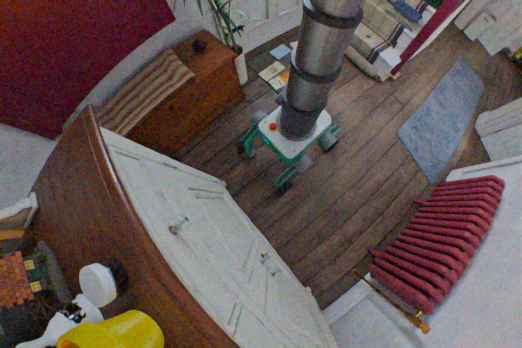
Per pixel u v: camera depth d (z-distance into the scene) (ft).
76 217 0.599
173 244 0.817
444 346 0.987
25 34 0.563
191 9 2.360
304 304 2.159
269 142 2.701
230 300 0.865
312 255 3.614
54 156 0.658
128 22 1.311
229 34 2.613
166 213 0.960
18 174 0.908
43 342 0.245
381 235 3.560
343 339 2.333
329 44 0.950
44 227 0.607
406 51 3.135
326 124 2.616
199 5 1.766
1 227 0.429
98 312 0.522
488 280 1.094
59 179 0.634
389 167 3.753
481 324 0.801
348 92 4.061
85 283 0.421
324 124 2.618
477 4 2.760
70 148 0.651
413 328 1.570
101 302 0.410
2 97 0.680
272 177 3.888
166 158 1.578
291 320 1.362
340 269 3.526
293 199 3.800
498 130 2.843
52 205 0.619
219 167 3.983
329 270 3.541
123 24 1.290
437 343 1.094
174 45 2.829
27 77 0.829
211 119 4.009
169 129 3.306
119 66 2.379
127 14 1.224
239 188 3.896
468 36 4.110
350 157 3.845
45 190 0.636
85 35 1.066
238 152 4.003
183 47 2.790
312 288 3.507
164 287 0.550
